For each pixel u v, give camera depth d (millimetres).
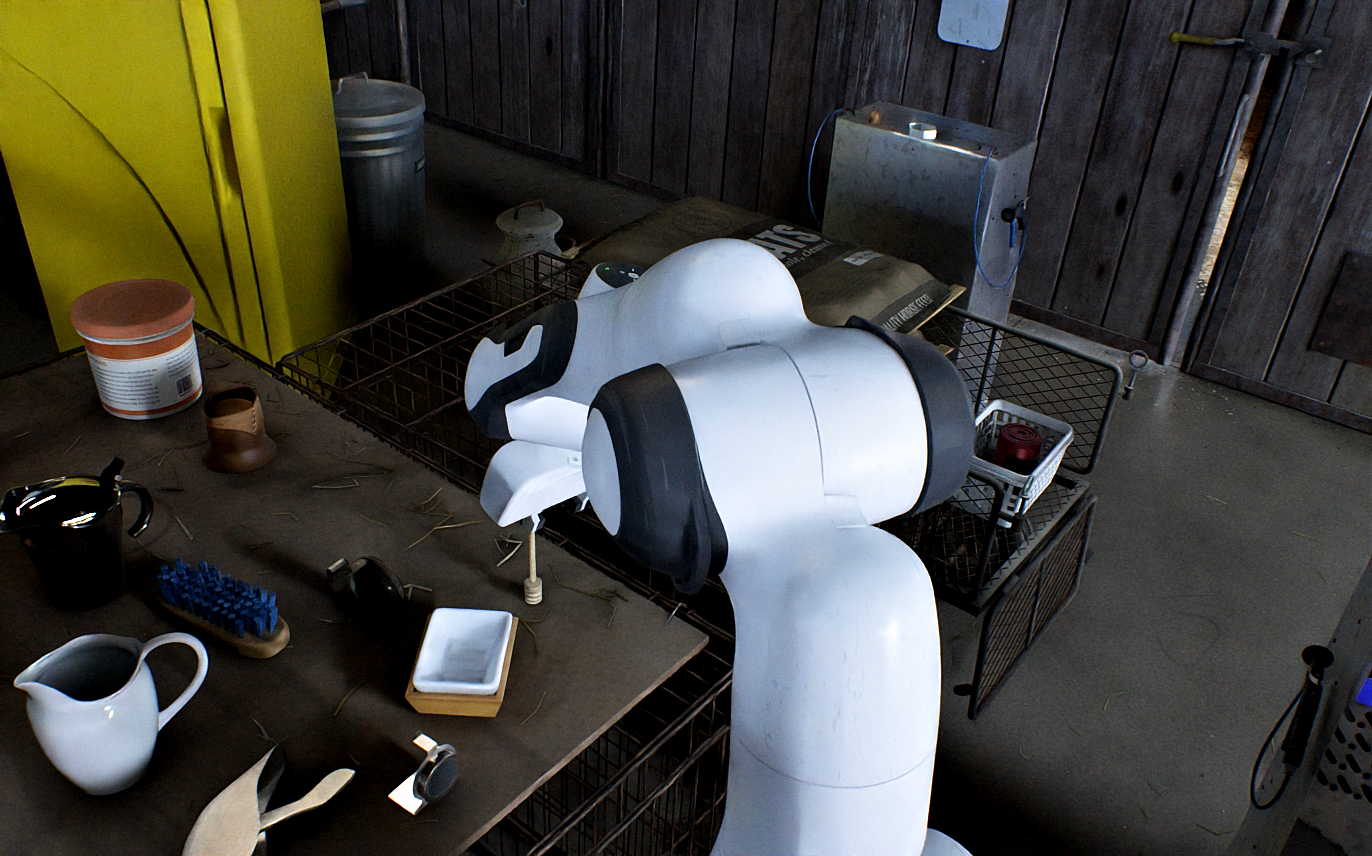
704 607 2222
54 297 2654
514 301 3281
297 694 1146
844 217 2947
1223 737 2244
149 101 2413
